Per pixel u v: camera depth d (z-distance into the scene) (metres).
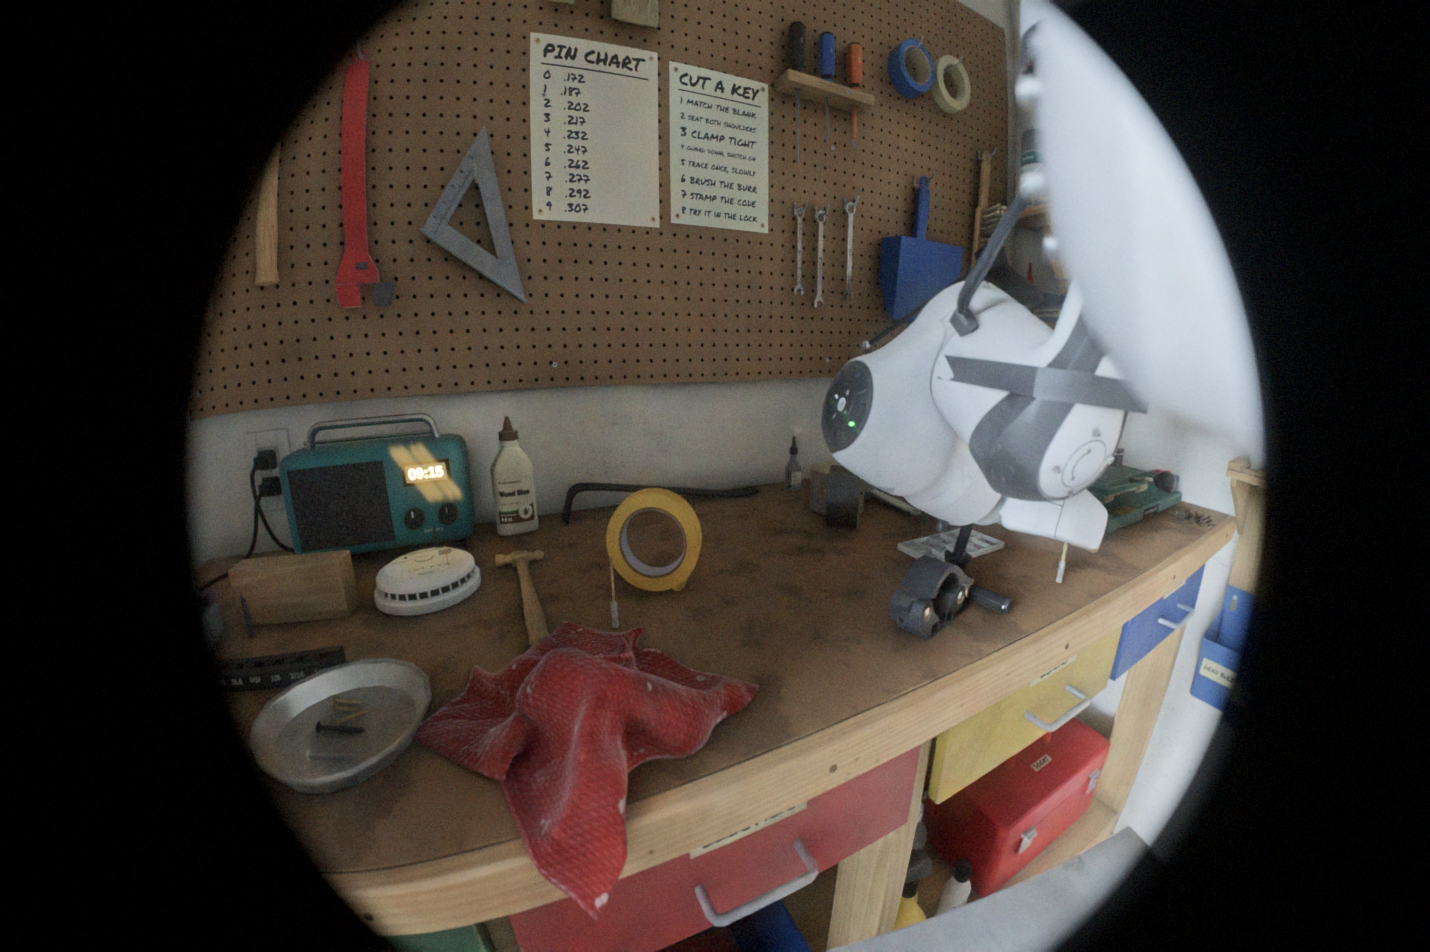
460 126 0.657
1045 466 0.276
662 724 0.323
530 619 0.483
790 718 0.373
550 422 0.828
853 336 1.041
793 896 0.877
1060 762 0.919
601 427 0.868
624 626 0.502
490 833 0.269
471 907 0.246
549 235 0.747
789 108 0.873
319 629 0.472
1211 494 0.863
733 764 0.331
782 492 0.979
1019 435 0.276
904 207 1.033
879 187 0.995
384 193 0.634
